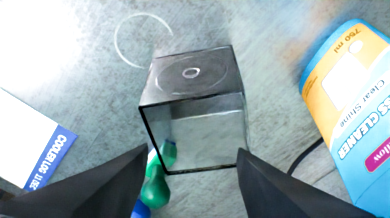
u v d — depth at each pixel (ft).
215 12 0.736
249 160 0.390
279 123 0.982
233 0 0.714
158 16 0.743
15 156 1.107
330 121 0.650
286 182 0.307
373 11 0.713
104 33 0.772
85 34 0.772
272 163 1.118
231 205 1.313
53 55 0.812
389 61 0.535
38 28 0.754
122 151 1.075
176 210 1.342
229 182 1.194
